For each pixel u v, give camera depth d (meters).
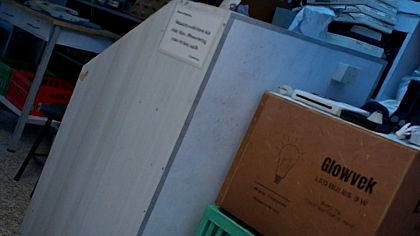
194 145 1.782
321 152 1.622
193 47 1.762
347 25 2.091
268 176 1.746
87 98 2.163
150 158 1.816
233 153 1.882
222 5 1.847
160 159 1.779
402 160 1.442
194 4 1.799
